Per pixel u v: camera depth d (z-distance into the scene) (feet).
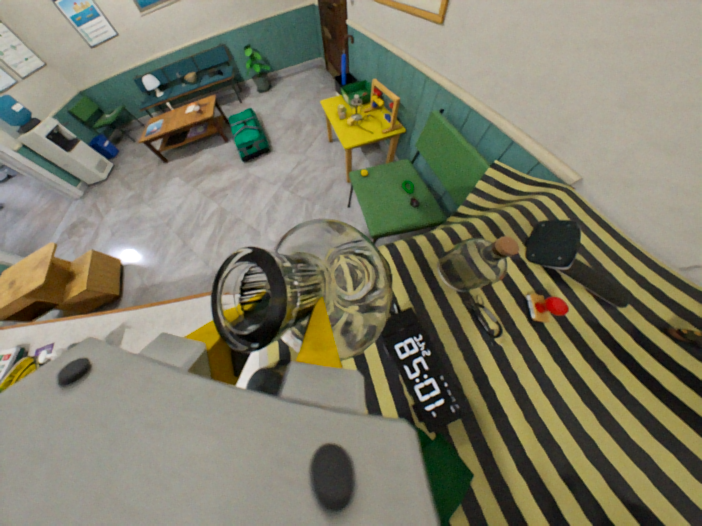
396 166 3.901
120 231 6.586
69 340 1.790
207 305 1.773
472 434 0.951
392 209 3.379
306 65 10.883
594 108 1.385
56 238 7.137
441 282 1.482
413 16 3.207
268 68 9.539
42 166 7.187
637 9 1.045
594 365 0.972
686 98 0.983
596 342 1.024
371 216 3.390
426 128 3.242
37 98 7.492
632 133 1.205
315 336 0.211
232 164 7.406
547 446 0.855
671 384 0.885
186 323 1.708
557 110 1.664
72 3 6.940
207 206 6.407
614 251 1.262
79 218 7.560
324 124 7.650
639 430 0.831
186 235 5.878
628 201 1.303
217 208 6.262
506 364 1.092
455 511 0.808
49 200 9.024
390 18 3.846
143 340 1.679
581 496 0.771
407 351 1.187
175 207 6.701
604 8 1.165
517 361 1.085
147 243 6.009
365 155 6.249
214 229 5.794
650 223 1.213
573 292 1.203
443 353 1.221
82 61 8.568
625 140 1.249
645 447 0.809
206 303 1.786
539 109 1.822
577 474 0.798
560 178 1.749
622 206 1.344
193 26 8.593
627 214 1.323
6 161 6.219
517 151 2.162
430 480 0.878
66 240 6.934
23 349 1.767
